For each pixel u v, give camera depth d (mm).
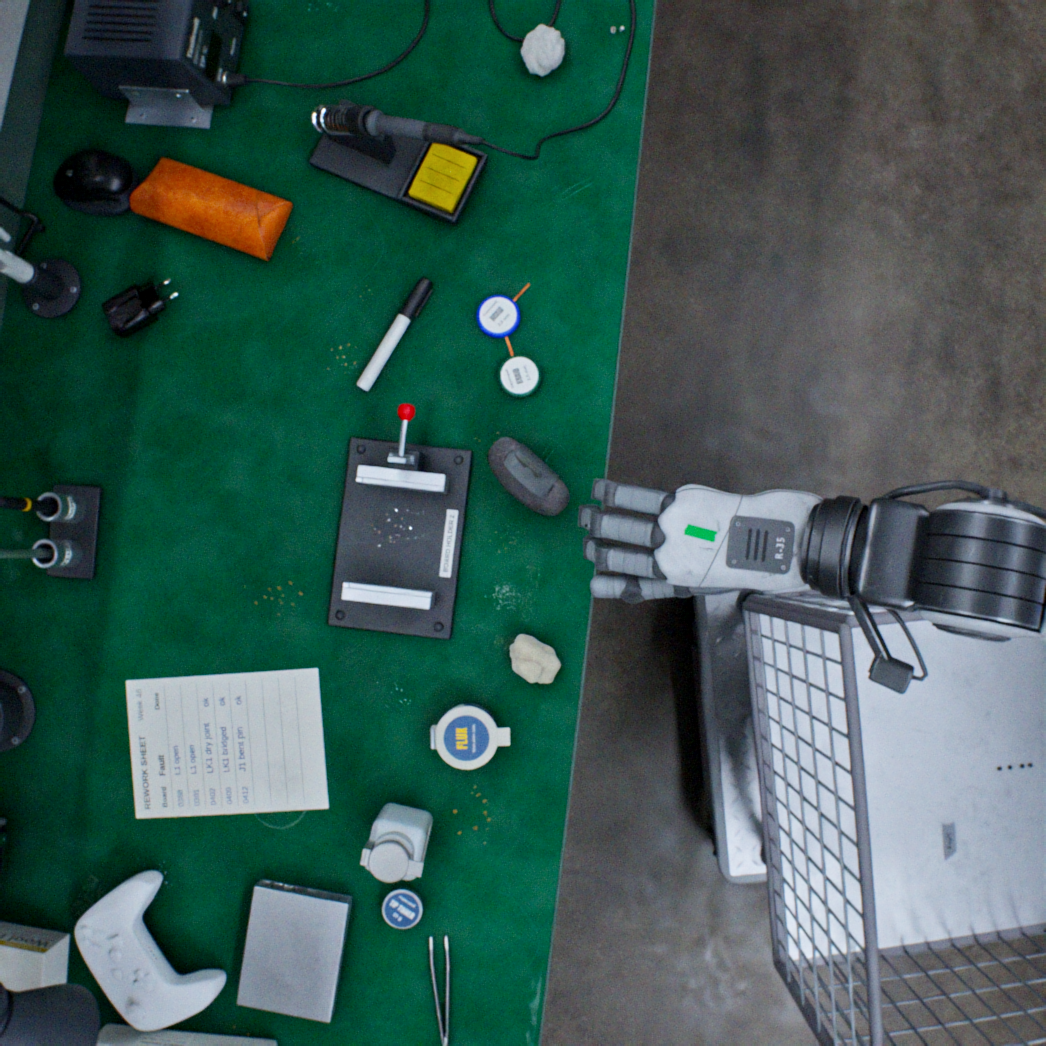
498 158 978
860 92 1767
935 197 1754
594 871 1674
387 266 971
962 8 1780
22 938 897
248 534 953
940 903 1165
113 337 966
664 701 1694
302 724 940
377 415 961
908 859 1168
